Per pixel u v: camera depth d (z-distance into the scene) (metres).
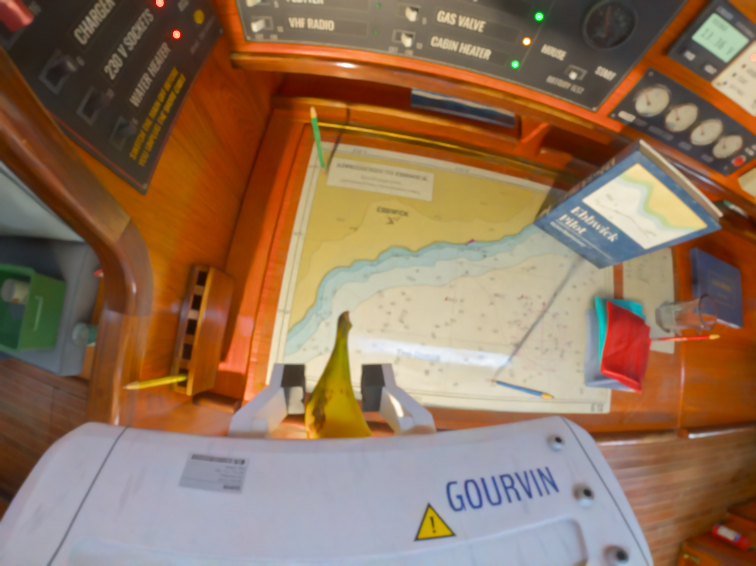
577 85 0.297
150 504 0.062
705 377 0.487
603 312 0.472
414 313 0.457
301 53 0.319
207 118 0.316
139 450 0.074
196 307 0.355
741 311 0.512
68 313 0.769
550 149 0.506
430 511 0.073
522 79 0.310
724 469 1.292
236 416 0.102
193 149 0.305
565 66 0.279
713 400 0.479
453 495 0.078
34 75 0.106
